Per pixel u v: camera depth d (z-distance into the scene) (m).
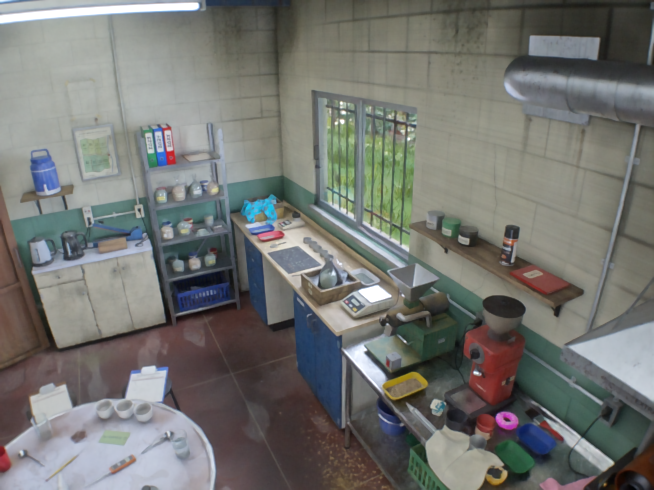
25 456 1.731
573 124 1.643
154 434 1.885
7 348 3.599
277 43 4.037
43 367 3.636
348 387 2.670
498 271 1.910
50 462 1.714
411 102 2.511
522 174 1.924
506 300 1.935
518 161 1.928
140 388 2.546
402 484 2.346
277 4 3.581
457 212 2.363
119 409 1.982
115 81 3.558
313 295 2.925
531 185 1.892
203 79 3.882
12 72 3.169
